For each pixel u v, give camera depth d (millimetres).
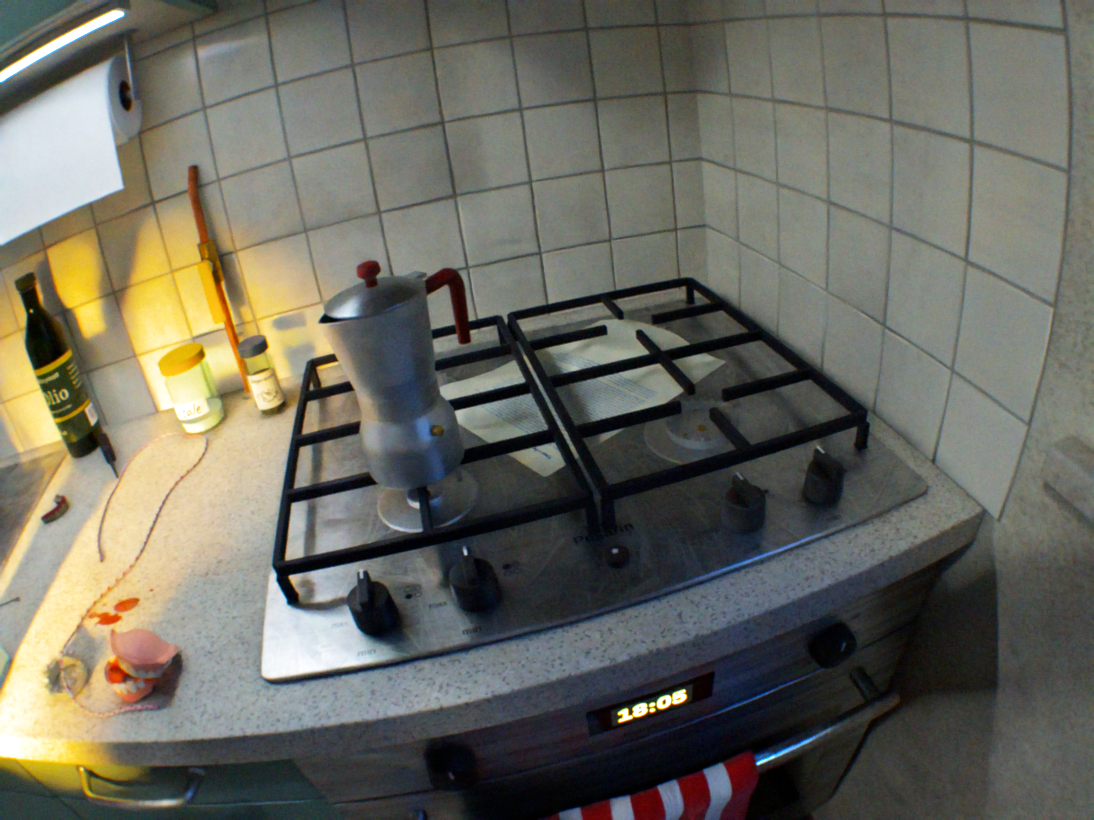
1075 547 363
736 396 616
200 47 635
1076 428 355
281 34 662
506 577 488
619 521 530
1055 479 352
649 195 893
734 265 878
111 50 566
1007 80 331
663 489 559
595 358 768
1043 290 365
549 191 856
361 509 582
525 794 510
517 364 732
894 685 651
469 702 395
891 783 655
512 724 447
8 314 693
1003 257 399
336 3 663
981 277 431
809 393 662
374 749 428
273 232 781
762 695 525
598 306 950
